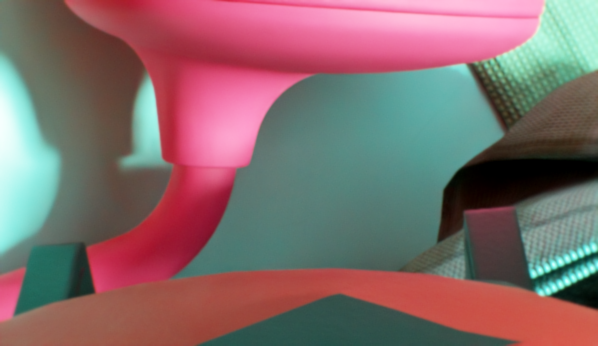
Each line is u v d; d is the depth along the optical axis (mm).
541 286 178
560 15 253
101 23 195
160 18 184
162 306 81
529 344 77
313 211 247
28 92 238
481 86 252
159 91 216
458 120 251
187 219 219
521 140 205
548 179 212
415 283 83
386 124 249
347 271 85
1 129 238
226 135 215
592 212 181
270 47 183
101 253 225
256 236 245
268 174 245
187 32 184
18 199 238
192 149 215
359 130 248
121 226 241
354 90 248
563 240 178
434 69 250
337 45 182
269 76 208
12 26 238
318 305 78
